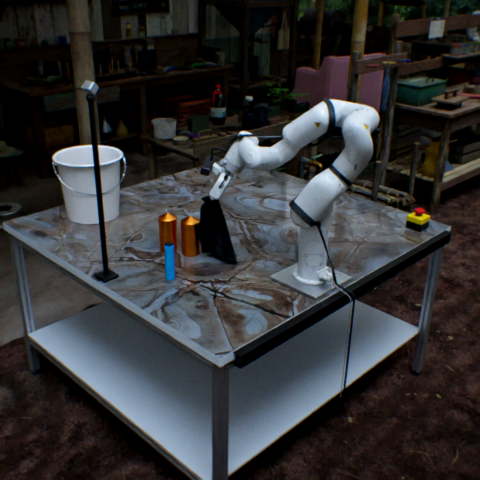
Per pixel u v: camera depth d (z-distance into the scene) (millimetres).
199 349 1737
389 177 5404
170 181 2974
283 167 4820
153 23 6261
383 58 4122
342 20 9202
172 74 5777
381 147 4814
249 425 2192
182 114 6556
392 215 2628
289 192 2863
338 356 2580
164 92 6636
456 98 4436
